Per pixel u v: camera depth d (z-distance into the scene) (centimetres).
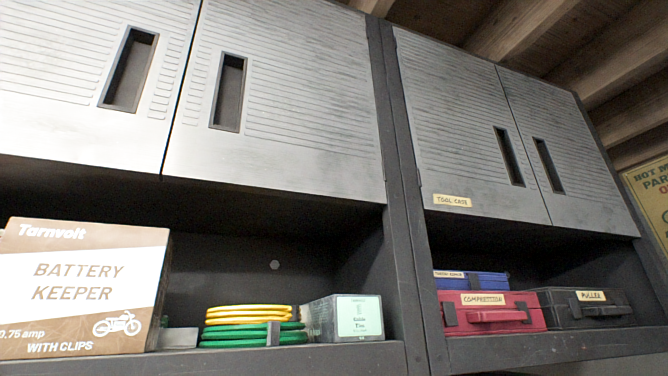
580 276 86.5
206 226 60.3
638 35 89.7
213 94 44.6
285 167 44.0
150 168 36.9
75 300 31.1
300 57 54.6
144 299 33.3
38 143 33.5
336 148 49.1
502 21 86.0
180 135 40.0
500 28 86.4
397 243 45.9
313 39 58.1
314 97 51.7
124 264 33.9
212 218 56.4
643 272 74.1
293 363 34.0
